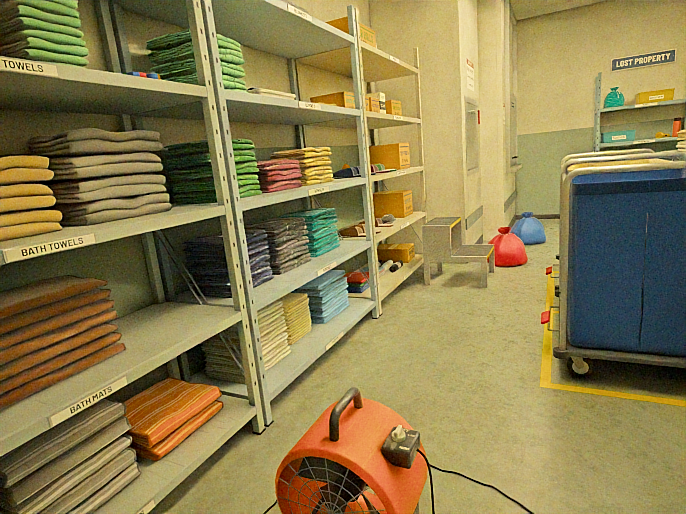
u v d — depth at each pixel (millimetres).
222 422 1530
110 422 1196
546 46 5141
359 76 2403
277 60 2466
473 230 4078
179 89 1269
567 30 5014
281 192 1855
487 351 2127
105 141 1217
